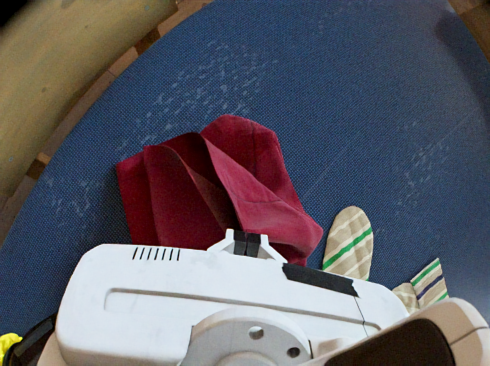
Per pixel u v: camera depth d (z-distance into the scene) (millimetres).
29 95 190
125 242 262
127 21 213
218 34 203
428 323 55
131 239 262
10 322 251
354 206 294
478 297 369
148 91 214
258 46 218
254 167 252
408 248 323
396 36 225
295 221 239
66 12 129
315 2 200
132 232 257
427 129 277
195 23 192
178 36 195
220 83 228
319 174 278
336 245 303
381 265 323
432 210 313
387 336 60
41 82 191
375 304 159
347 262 312
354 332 144
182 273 140
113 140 224
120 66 692
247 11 196
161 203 249
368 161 281
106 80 699
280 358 125
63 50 177
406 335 57
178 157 222
